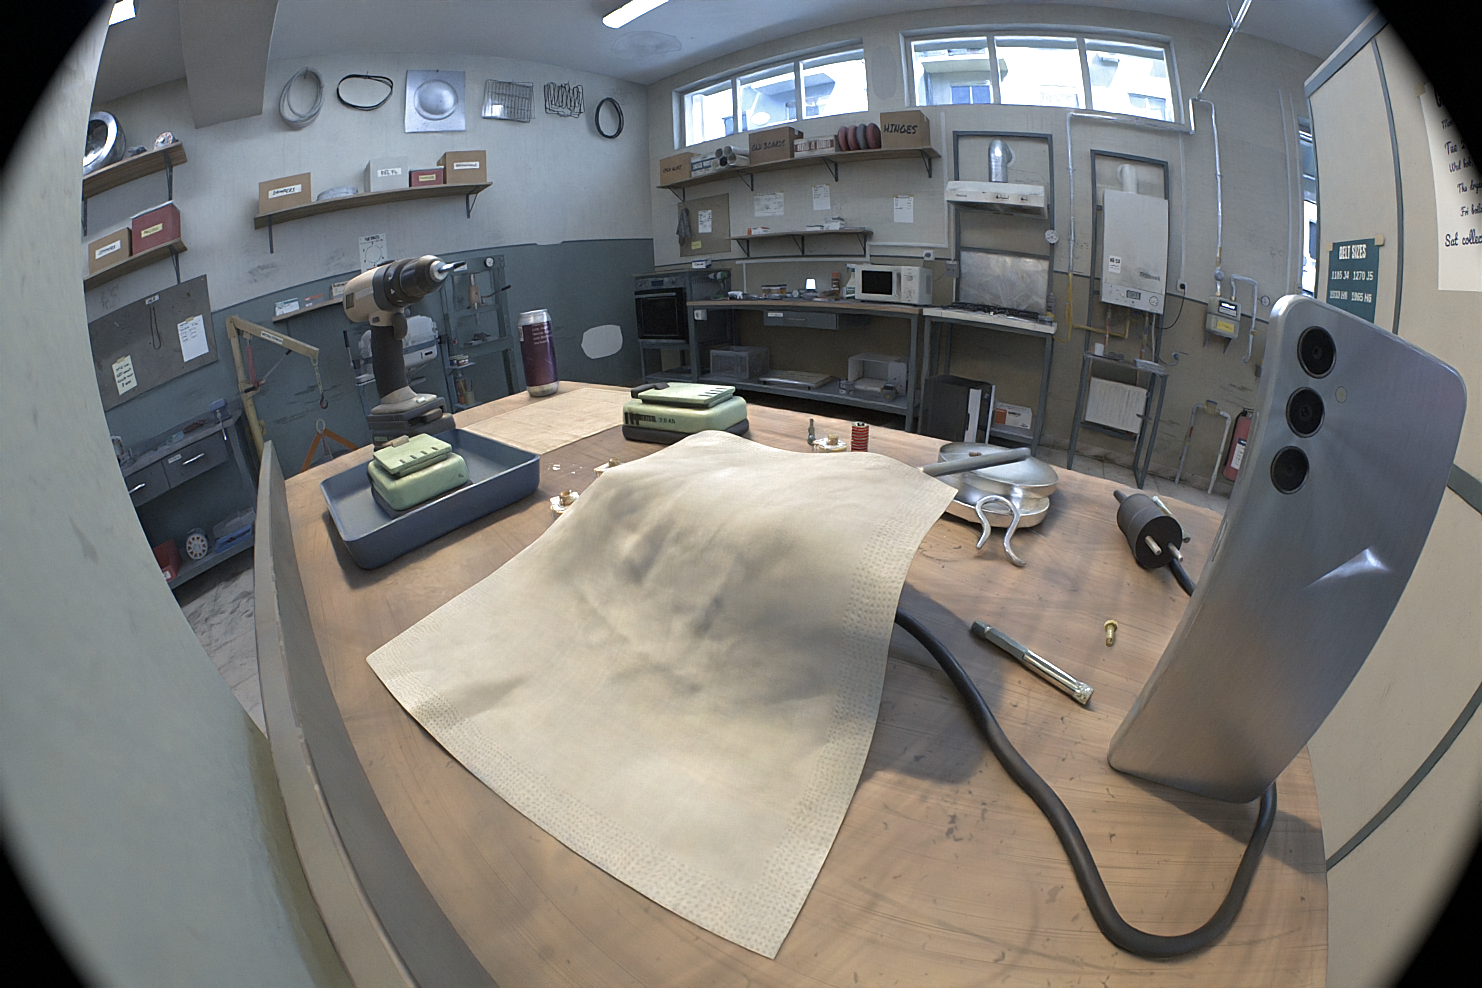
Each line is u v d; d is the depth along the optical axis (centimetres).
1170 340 215.3
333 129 176.5
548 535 25.2
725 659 18.0
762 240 373.4
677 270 366.5
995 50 201.0
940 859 11.5
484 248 309.8
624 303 439.2
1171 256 192.8
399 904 6.8
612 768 15.2
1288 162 102.8
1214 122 125.8
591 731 16.8
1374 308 33.0
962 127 239.5
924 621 21.9
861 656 15.0
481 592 24.7
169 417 150.1
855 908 10.4
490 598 24.0
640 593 20.8
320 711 12.2
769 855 12.2
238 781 6.5
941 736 15.9
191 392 160.6
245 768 7.4
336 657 19.3
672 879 11.5
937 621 21.8
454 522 31.3
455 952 7.3
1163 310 208.8
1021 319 232.1
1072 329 258.0
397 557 28.2
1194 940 5.6
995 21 181.2
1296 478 6.6
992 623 21.3
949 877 10.8
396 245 252.8
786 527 16.8
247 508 202.0
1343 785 27.0
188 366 153.8
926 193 278.7
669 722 17.2
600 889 11.1
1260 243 144.8
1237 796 9.1
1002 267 269.2
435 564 27.8
